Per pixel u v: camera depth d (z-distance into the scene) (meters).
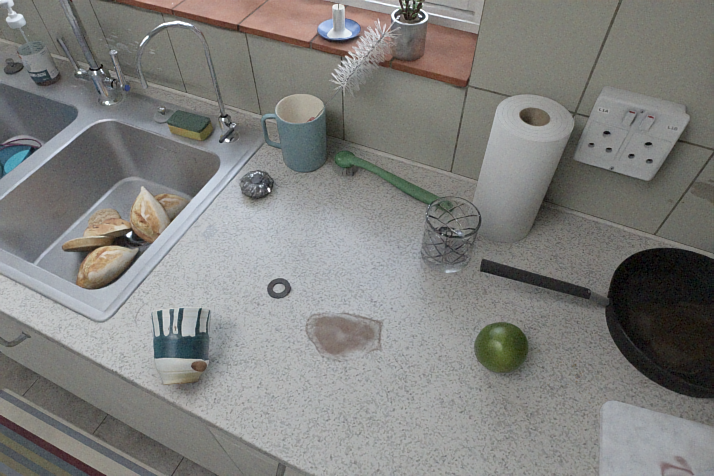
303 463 0.627
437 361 0.713
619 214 0.846
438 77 0.798
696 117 0.673
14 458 1.478
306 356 0.720
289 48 0.897
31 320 0.761
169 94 1.126
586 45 0.669
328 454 0.634
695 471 0.604
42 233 1.028
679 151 0.719
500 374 0.699
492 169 0.752
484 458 0.629
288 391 0.687
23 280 0.803
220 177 0.951
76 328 0.751
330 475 0.618
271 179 0.918
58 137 1.032
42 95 1.131
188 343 0.655
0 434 1.523
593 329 0.741
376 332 0.743
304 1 0.951
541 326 0.746
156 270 0.818
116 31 1.068
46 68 1.120
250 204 0.909
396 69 0.821
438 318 0.757
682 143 0.708
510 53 0.725
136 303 0.778
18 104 1.203
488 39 0.724
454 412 0.666
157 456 1.487
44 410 1.574
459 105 0.829
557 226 0.868
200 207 0.900
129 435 1.527
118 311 0.770
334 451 0.636
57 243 1.061
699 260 0.768
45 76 1.129
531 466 0.622
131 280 0.803
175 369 0.646
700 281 0.783
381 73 0.850
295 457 0.632
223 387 0.691
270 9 0.932
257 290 0.792
